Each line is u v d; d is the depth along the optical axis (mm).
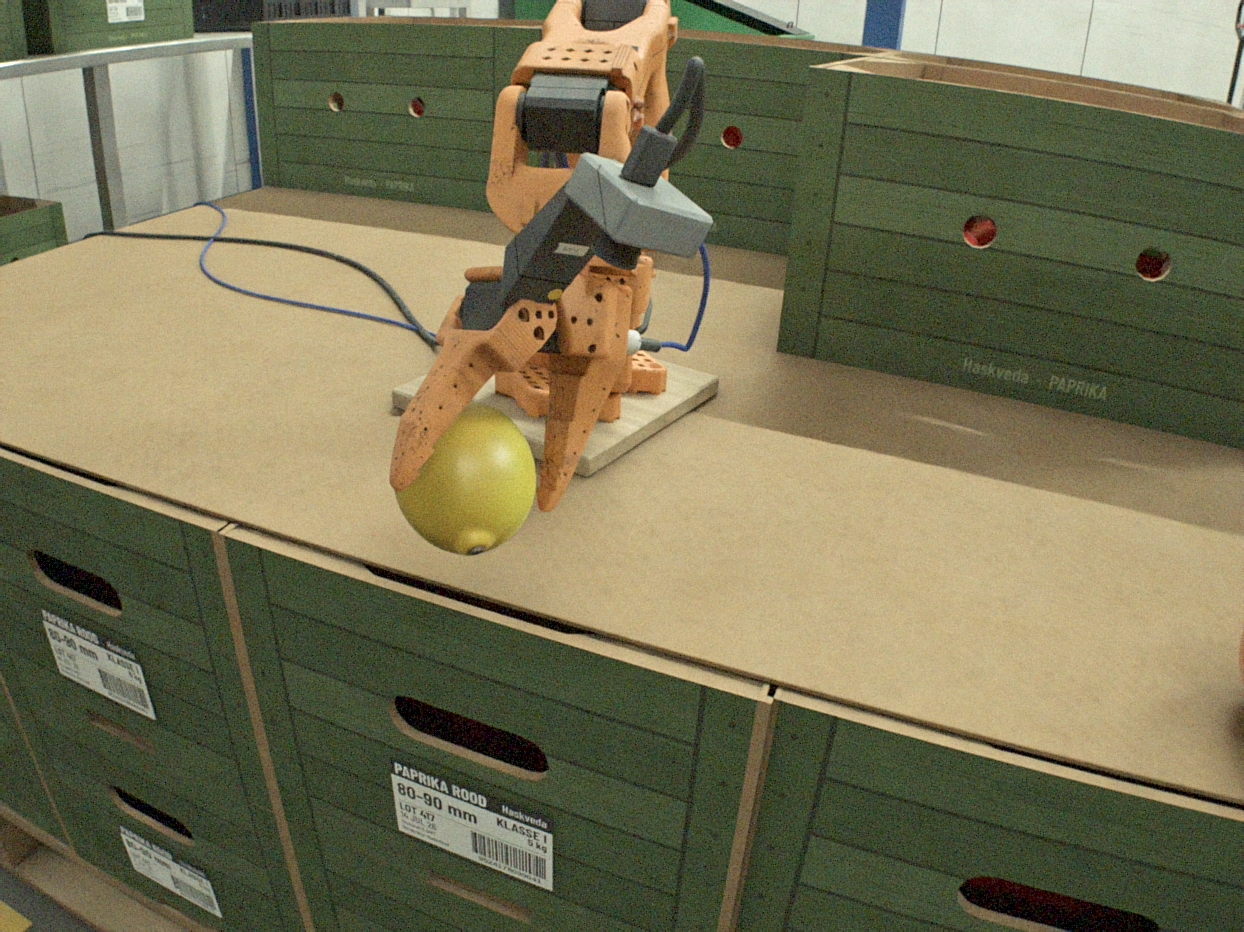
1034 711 379
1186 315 608
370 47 1086
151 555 510
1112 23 5421
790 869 428
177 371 652
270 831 595
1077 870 366
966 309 669
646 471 552
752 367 709
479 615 427
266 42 1136
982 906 447
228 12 2221
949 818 380
